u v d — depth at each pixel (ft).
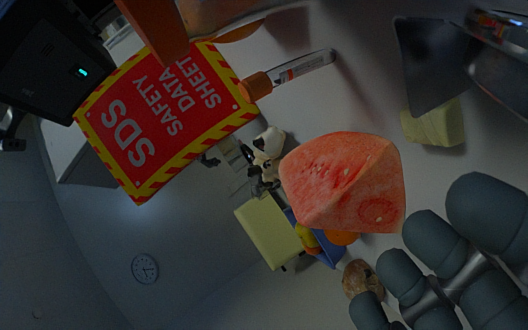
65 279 3.732
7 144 0.702
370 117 0.380
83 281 4.367
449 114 0.174
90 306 4.186
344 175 0.461
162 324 5.393
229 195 4.829
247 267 5.204
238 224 4.980
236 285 4.405
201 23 0.259
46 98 0.776
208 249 5.051
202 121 0.959
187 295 5.255
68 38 0.524
